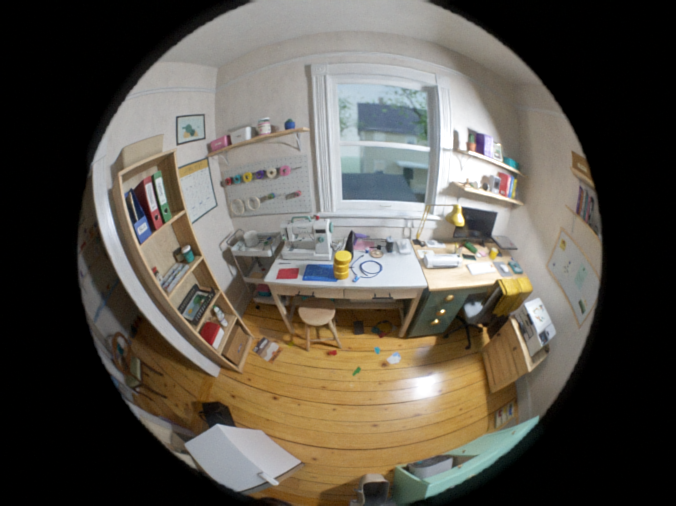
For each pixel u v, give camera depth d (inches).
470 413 25.42
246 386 42.21
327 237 49.65
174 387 28.88
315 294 47.90
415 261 50.94
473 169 44.69
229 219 63.38
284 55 27.41
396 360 52.05
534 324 21.70
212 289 40.91
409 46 21.98
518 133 28.80
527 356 19.18
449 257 48.18
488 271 43.67
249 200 58.38
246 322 66.92
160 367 33.03
